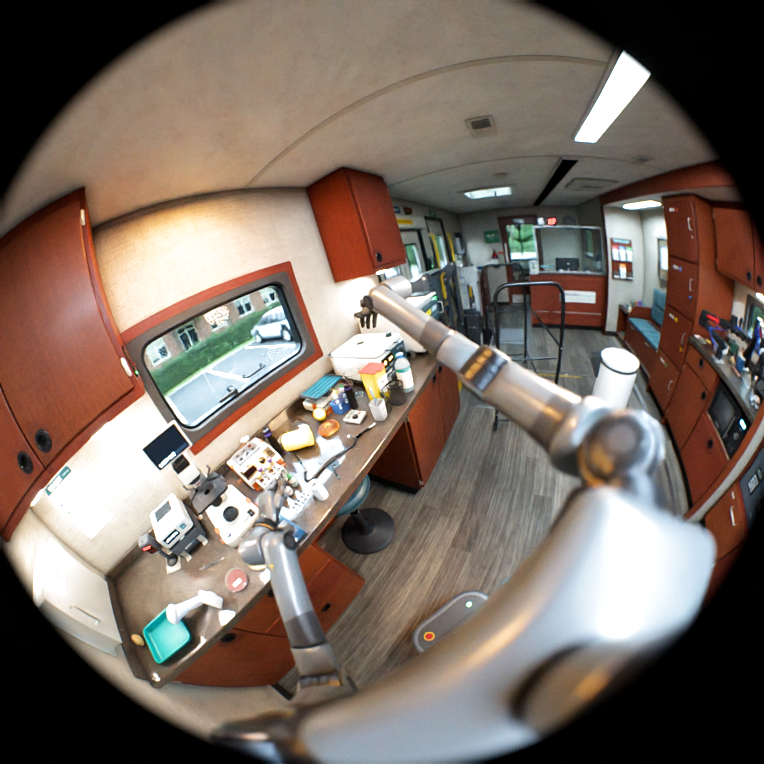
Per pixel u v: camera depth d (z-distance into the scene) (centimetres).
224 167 57.8
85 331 28.4
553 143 63.0
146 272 59.4
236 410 100.3
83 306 26.8
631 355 106.4
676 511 42.5
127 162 21.3
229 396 97.9
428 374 128.2
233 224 87.3
